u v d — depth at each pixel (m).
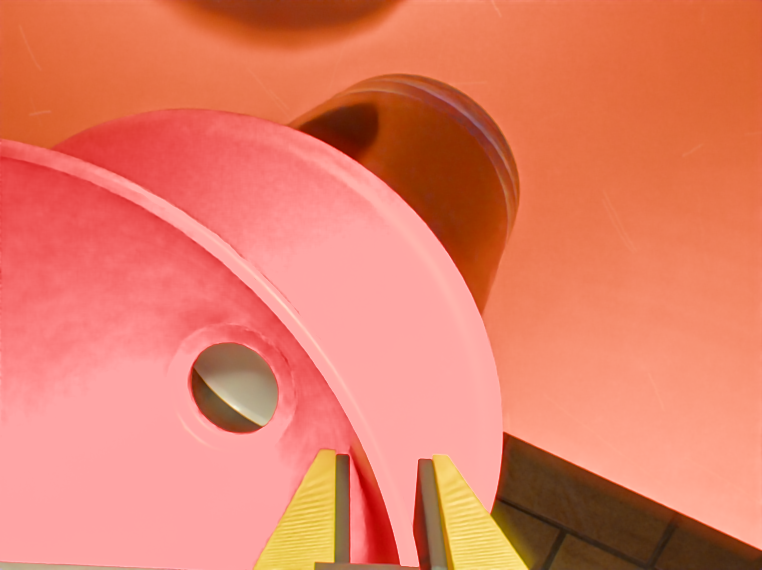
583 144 0.356
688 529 1.454
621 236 0.364
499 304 0.387
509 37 0.349
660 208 0.357
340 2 0.361
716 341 0.369
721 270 0.359
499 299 0.386
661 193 0.355
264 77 0.379
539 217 0.370
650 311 0.371
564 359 0.388
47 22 0.395
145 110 0.398
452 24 0.353
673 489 0.395
